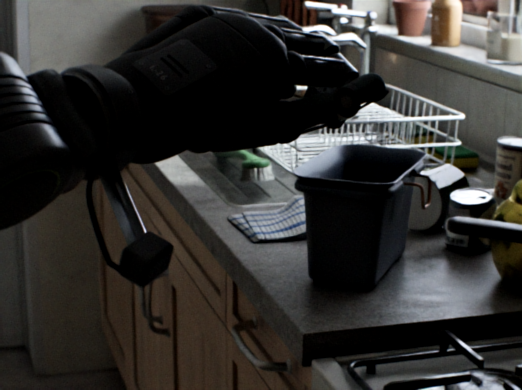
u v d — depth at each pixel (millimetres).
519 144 1692
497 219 1348
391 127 2034
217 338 1787
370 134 2188
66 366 3302
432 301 1313
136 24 3076
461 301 1315
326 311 1274
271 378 1493
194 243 1940
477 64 2055
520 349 1264
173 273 2107
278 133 665
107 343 3323
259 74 648
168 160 2014
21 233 3346
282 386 1445
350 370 1161
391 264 1422
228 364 1727
